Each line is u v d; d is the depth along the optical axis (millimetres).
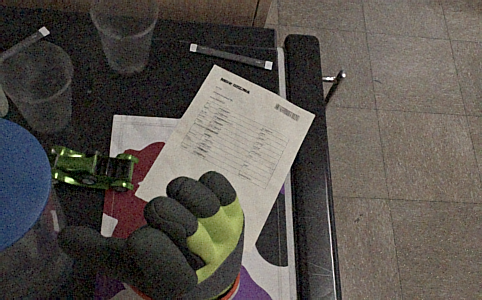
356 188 1625
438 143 1736
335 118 1724
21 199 401
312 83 747
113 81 700
